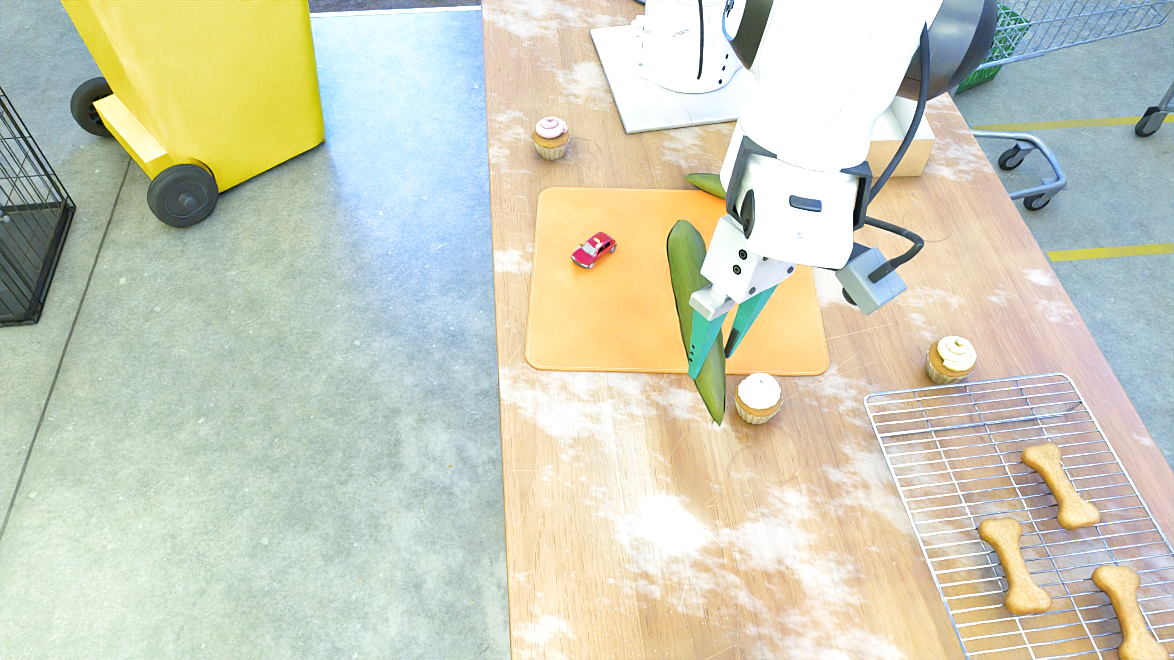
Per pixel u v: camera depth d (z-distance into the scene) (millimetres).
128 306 2237
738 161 550
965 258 1148
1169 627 842
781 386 1014
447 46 2985
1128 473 948
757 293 637
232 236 2400
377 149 2640
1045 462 907
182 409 2042
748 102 559
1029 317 1086
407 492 1915
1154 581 871
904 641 829
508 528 896
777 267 632
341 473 1942
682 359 1033
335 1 3143
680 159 1265
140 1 1988
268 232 2412
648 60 1354
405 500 1903
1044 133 2736
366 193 2517
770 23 527
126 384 2084
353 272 2322
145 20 2023
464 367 2131
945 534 899
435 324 2215
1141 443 972
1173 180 2605
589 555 879
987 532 857
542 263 1127
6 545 1823
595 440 964
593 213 1187
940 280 1123
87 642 1700
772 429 977
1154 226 2479
